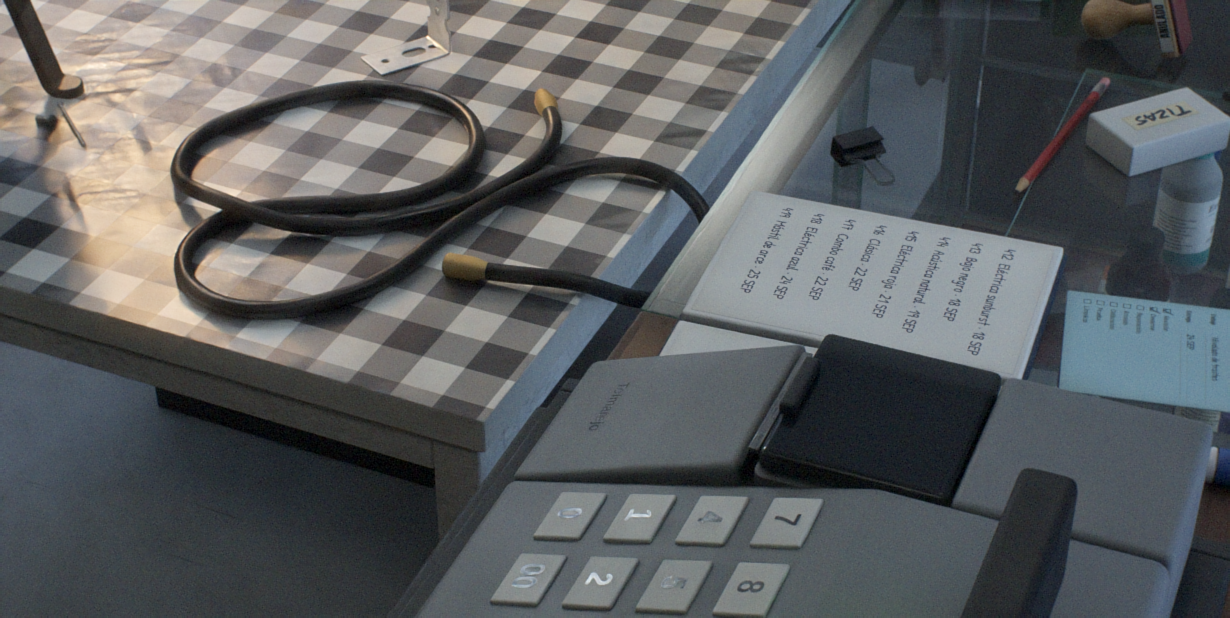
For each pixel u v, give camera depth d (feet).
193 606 7.107
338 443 7.662
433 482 7.576
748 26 6.336
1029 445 3.177
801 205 4.668
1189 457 3.153
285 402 5.120
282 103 5.919
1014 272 4.457
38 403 7.994
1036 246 4.535
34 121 5.909
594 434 3.417
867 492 3.096
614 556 3.130
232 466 7.692
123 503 7.531
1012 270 4.463
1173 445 3.176
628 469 3.293
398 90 5.972
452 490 5.042
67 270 5.322
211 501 7.537
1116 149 4.830
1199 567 3.322
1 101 5.999
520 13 6.408
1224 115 4.880
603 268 5.318
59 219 5.509
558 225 5.476
